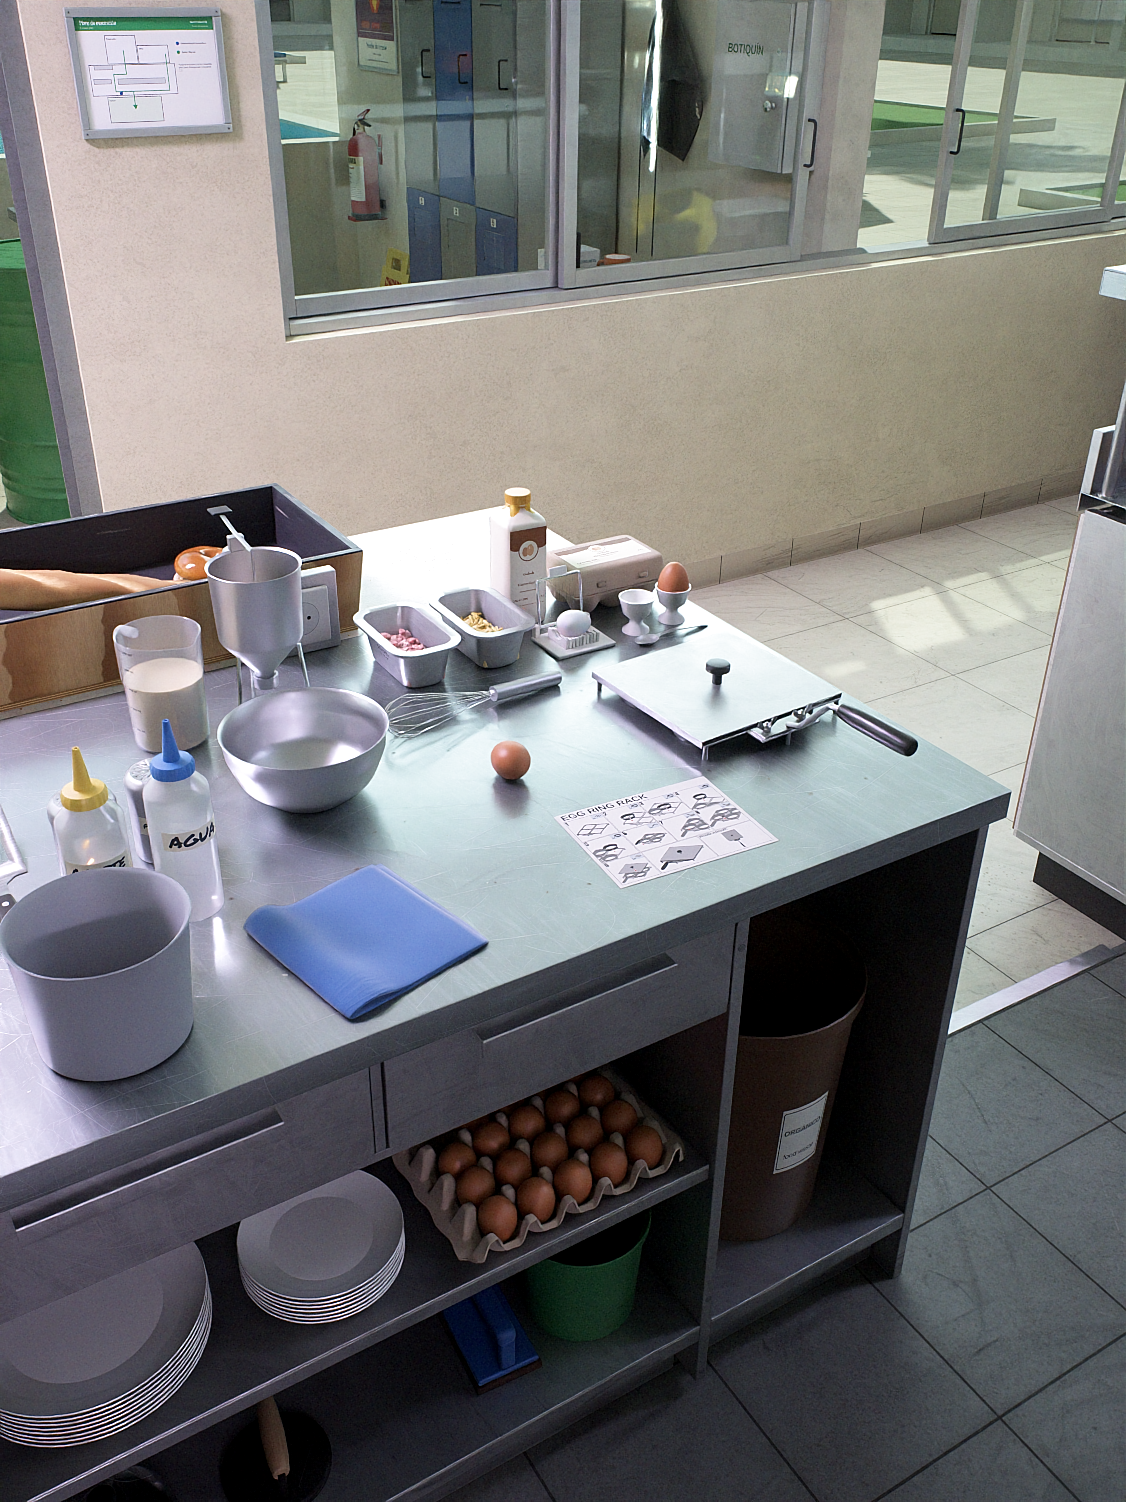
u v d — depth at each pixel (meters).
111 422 3.252
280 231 3.320
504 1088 1.454
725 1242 2.006
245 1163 1.304
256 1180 1.322
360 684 1.908
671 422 4.116
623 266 3.872
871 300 4.319
